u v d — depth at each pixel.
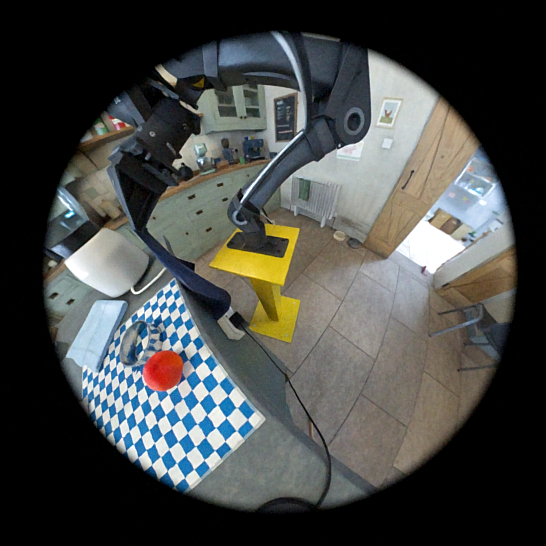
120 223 0.643
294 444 0.086
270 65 0.061
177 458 0.064
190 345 0.157
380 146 0.752
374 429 0.478
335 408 0.611
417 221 0.886
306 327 0.997
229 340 0.296
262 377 0.252
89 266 0.126
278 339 0.948
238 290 1.235
